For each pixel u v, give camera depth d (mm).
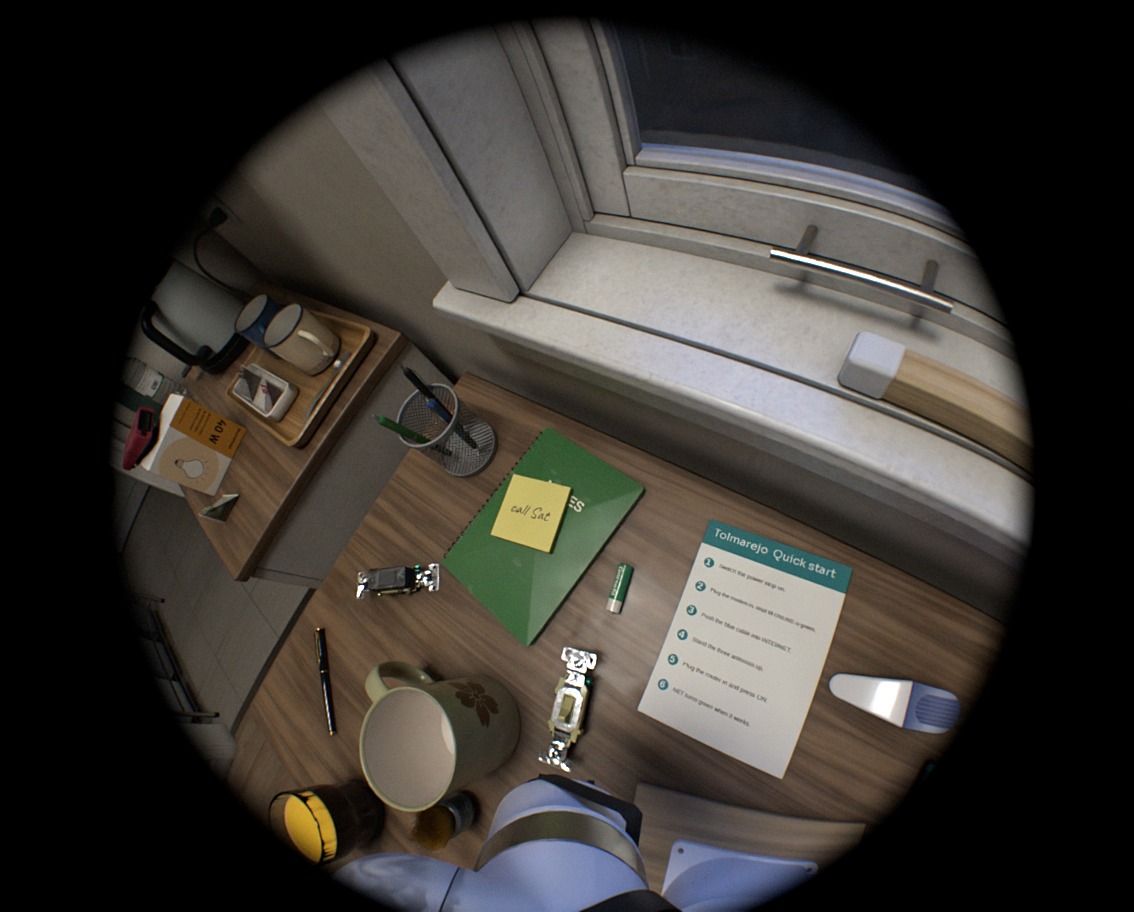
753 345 256
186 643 1626
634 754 358
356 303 672
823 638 343
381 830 395
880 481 216
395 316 615
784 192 226
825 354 239
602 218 323
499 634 437
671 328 279
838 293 250
